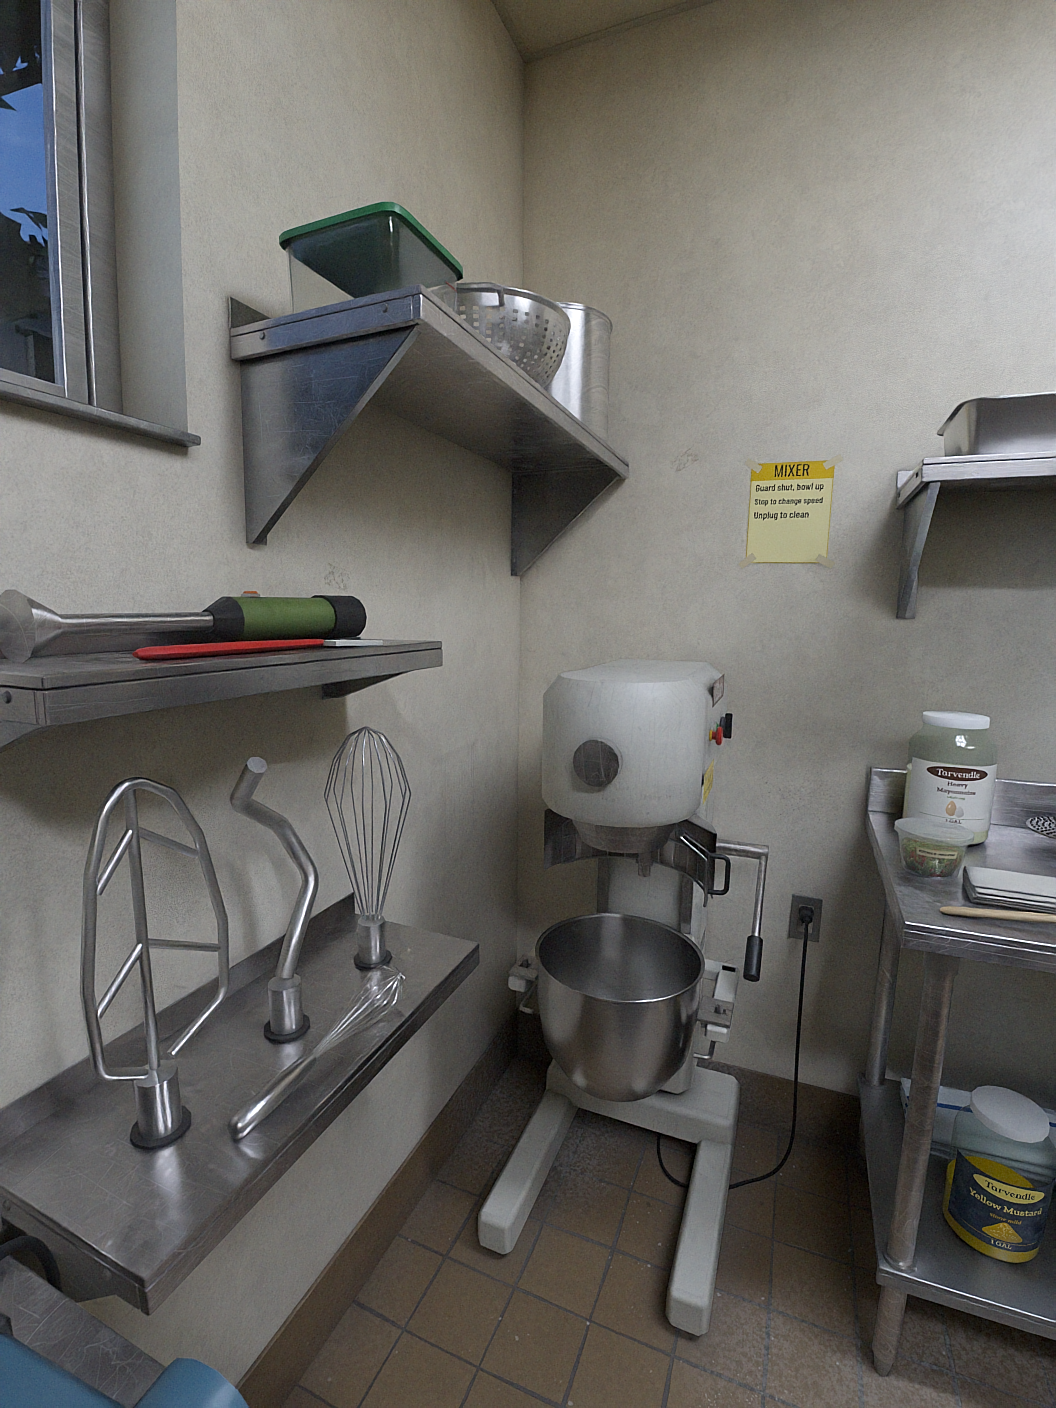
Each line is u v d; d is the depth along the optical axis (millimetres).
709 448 1541
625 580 1662
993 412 1081
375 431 1146
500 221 1534
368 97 1060
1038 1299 988
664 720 1068
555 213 1616
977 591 1359
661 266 1532
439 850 1458
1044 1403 1036
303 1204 1089
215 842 879
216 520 847
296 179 929
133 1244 541
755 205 1434
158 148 764
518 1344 1155
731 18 1401
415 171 1200
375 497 1160
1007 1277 1026
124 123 782
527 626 1787
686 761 1102
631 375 1592
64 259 761
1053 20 1178
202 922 866
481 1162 1564
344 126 1012
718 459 1536
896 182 1321
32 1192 586
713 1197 1357
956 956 914
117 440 715
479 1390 1079
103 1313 750
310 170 953
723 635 1582
